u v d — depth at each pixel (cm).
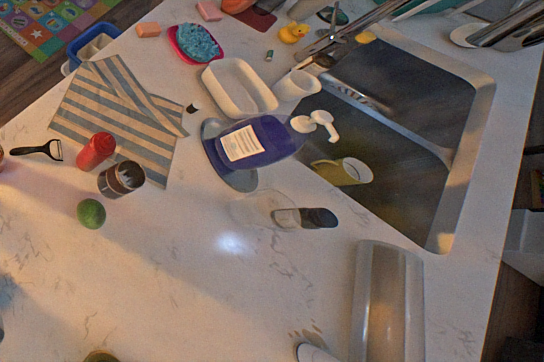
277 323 49.3
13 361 47.4
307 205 59.7
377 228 57.0
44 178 64.1
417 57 85.7
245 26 88.9
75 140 68.2
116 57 83.0
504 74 76.7
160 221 58.6
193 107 69.6
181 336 48.6
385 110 96.7
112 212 59.8
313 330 48.7
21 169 65.3
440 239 57.3
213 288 52.2
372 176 76.6
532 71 77.1
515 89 74.1
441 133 76.4
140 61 82.1
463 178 63.1
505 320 116.2
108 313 50.6
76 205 60.7
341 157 86.1
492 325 115.4
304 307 50.4
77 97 75.6
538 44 82.2
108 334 49.0
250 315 50.0
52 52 200.8
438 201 63.5
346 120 79.9
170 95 75.5
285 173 63.5
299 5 86.5
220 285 52.4
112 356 46.8
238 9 87.7
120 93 75.1
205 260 54.7
